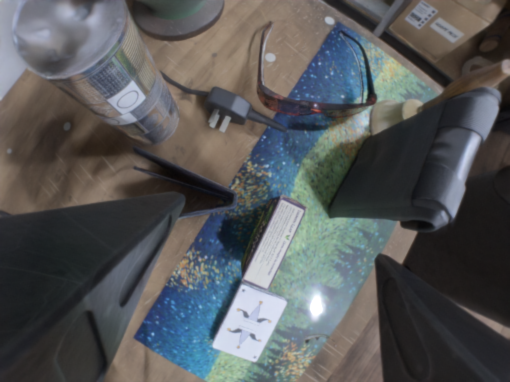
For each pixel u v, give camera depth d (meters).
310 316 0.291
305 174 0.307
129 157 0.297
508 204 0.563
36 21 0.114
